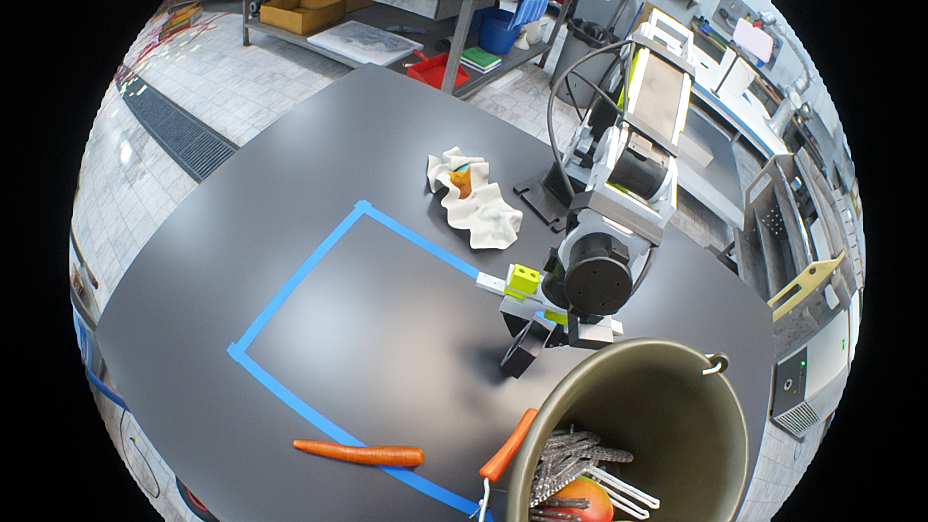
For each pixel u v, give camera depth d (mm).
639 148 307
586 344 355
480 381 521
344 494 390
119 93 1602
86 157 1162
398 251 605
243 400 418
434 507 408
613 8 2942
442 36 2093
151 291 443
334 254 574
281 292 518
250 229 558
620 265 293
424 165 720
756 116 1612
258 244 549
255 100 1746
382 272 578
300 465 395
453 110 840
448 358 530
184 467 322
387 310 547
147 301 432
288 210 596
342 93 797
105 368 770
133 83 1694
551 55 2797
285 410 430
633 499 420
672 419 389
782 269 1260
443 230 647
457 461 451
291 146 675
